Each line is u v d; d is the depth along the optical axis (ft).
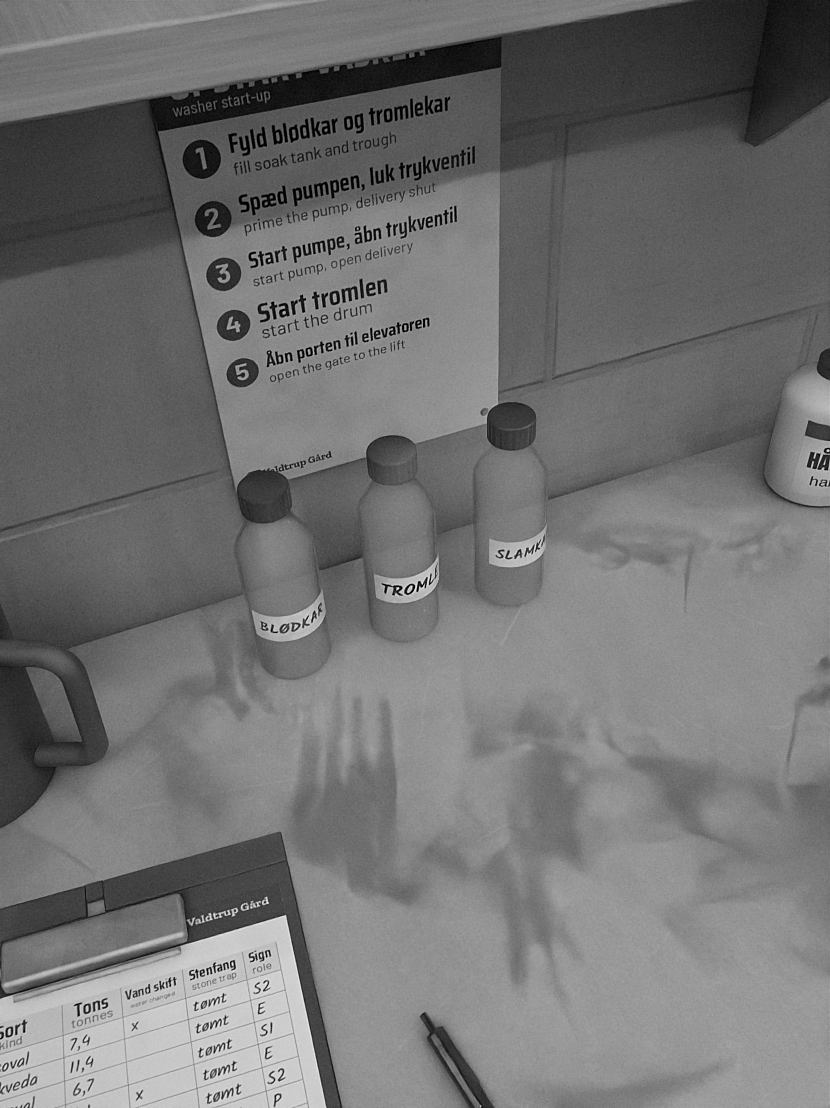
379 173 2.069
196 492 2.404
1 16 1.049
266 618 2.212
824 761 2.136
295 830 2.069
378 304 2.260
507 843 2.027
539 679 2.329
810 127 2.428
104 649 2.454
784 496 2.733
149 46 1.024
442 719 2.258
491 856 2.008
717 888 1.939
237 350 2.196
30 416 2.122
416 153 2.073
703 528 2.677
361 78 1.936
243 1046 1.748
